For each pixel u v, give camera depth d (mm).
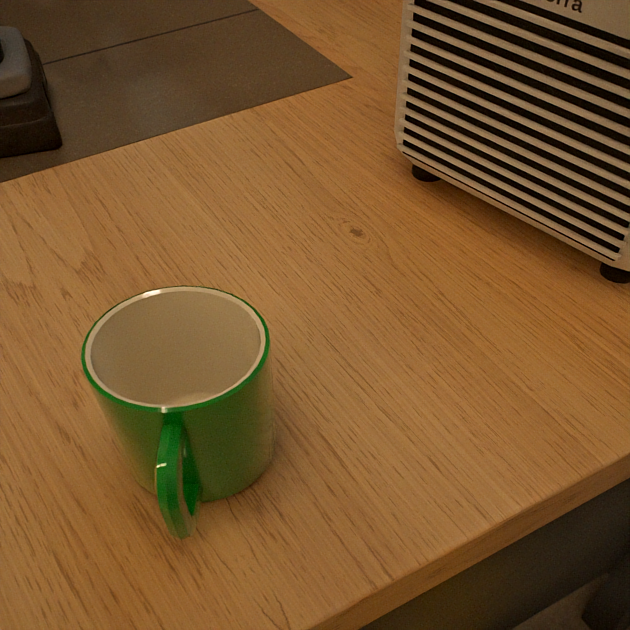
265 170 620
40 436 452
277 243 562
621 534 989
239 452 393
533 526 447
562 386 473
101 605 384
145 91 699
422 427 454
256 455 409
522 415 459
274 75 716
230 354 430
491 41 467
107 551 403
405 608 742
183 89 701
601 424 454
